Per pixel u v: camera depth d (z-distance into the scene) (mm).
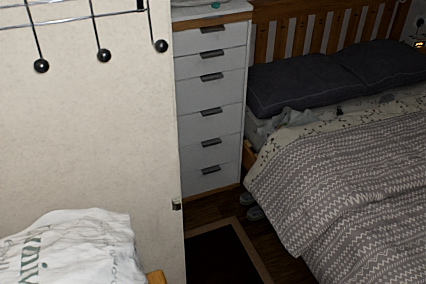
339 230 1668
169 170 940
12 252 574
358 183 1713
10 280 509
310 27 2697
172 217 1044
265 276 2100
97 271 535
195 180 2347
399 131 2002
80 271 522
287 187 1836
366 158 1853
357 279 1575
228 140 2261
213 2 1803
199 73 1918
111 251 591
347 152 1879
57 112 741
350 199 1636
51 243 594
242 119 2206
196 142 2173
